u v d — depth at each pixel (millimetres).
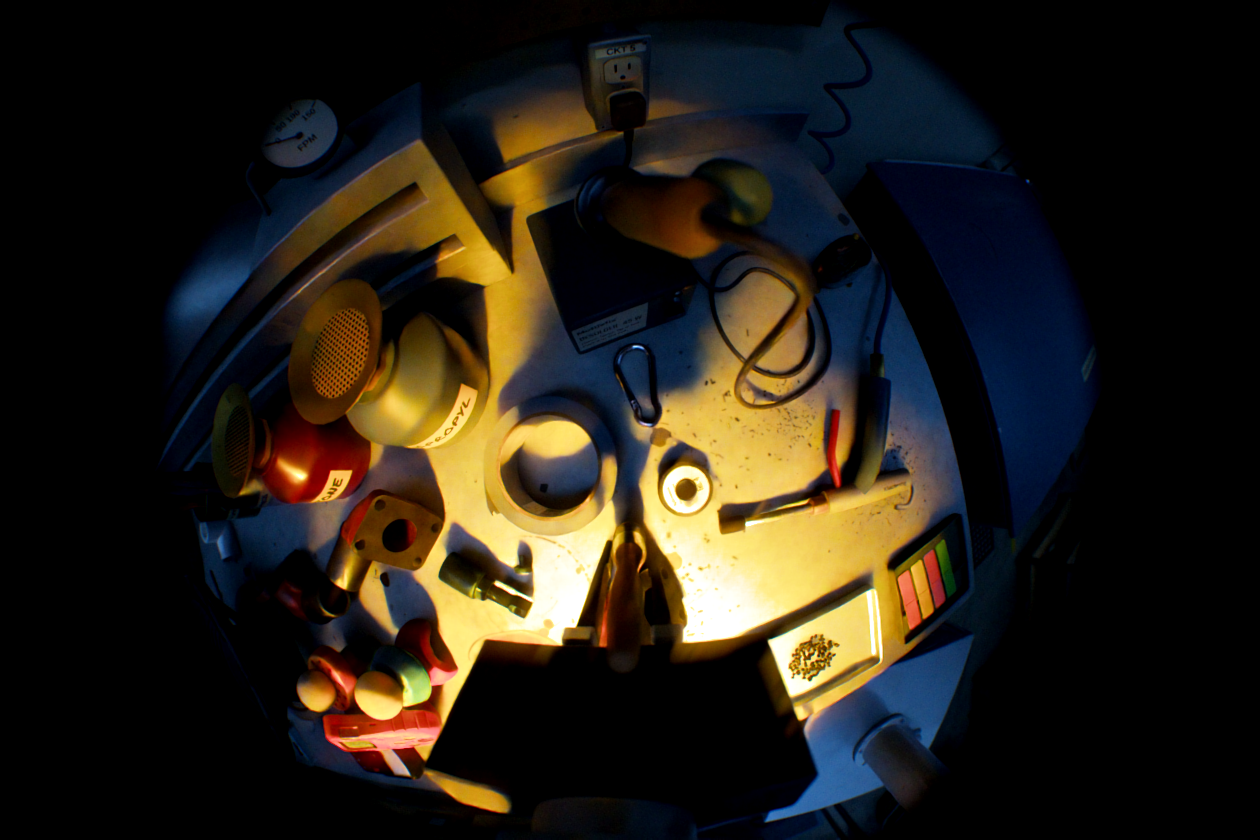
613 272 254
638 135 297
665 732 94
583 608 179
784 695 102
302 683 180
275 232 134
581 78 230
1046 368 283
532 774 76
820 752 363
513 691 114
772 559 303
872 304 328
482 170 309
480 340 328
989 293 295
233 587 300
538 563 306
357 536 227
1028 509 264
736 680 114
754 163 348
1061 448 270
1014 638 1004
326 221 147
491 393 323
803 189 344
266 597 219
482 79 197
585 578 305
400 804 904
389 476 316
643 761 83
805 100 311
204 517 209
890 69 229
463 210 210
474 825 900
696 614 299
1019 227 311
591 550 307
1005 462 274
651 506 311
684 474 296
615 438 317
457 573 274
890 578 292
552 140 307
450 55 144
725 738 88
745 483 311
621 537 243
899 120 341
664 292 254
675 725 97
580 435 318
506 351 327
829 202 342
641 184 103
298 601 257
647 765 81
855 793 341
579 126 300
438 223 210
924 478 307
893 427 314
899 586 289
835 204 342
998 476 290
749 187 101
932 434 312
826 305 328
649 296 253
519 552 308
